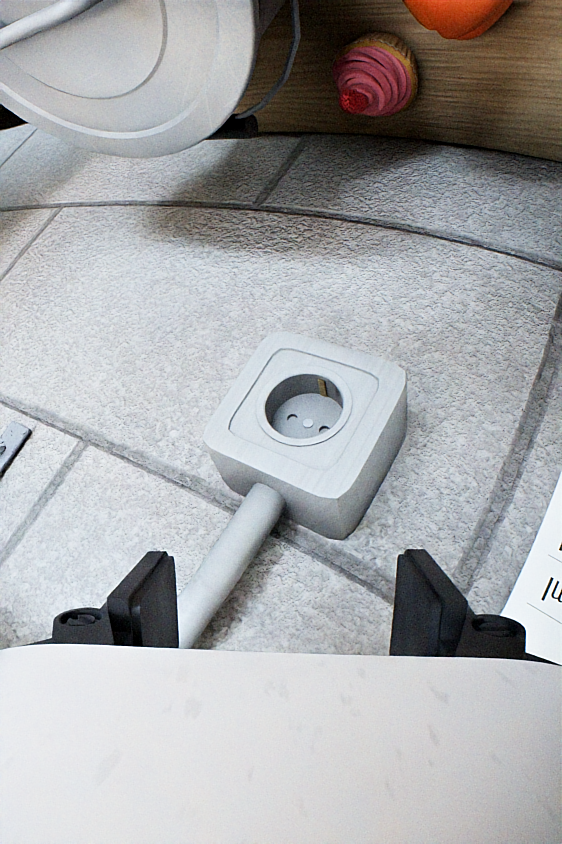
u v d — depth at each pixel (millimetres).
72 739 52
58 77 245
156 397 338
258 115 358
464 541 198
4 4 202
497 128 213
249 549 237
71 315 425
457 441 213
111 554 314
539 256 201
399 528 220
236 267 339
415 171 271
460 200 243
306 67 280
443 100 226
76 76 237
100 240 447
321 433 235
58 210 517
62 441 373
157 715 54
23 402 416
